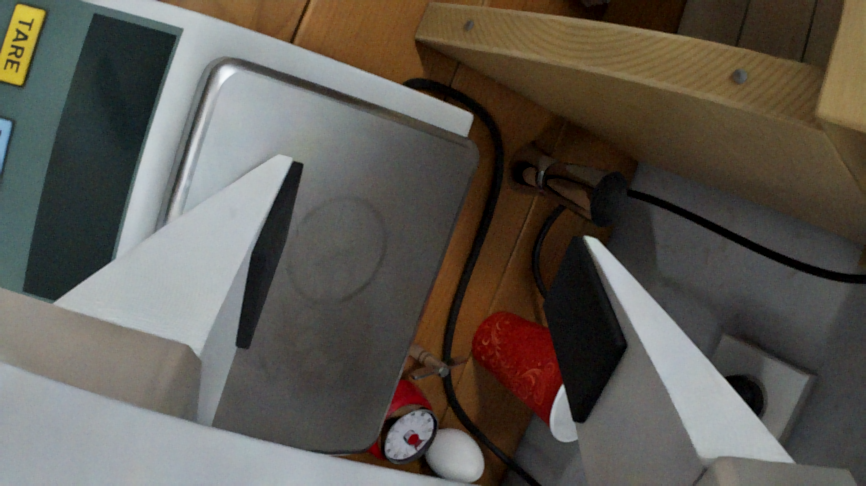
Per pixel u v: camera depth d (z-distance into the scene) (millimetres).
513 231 549
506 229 543
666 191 602
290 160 109
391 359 394
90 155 281
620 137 505
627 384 88
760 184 418
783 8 508
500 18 372
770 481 59
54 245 286
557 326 114
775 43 512
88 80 271
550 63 341
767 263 517
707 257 560
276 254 101
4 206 273
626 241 625
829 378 458
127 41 272
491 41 374
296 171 108
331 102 313
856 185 279
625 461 82
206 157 285
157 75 281
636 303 98
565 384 104
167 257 72
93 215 288
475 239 526
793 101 239
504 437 644
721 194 559
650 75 293
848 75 204
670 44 287
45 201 279
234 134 289
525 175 511
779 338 497
